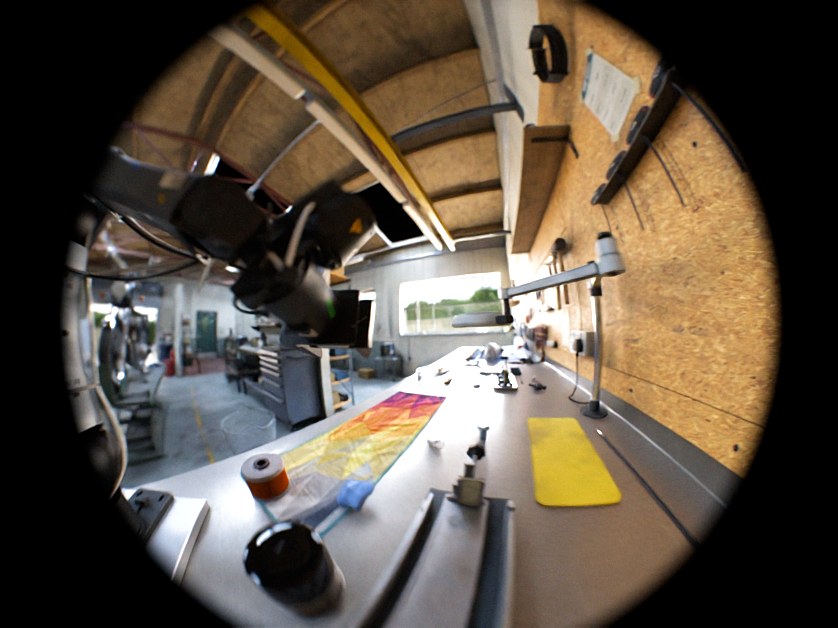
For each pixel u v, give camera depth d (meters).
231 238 0.084
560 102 0.271
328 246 0.135
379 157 2.089
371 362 4.802
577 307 0.608
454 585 0.067
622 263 0.170
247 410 1.825
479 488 0.171
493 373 0.952
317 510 0.163
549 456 0.260
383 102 1.285
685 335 0.129
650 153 0.108
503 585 0.056
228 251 0.106
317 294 0.146
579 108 0.216
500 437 0.370
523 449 0.307
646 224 0.189
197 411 1.340
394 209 3.295
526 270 1.612
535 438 0.332
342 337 0.197
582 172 0.357
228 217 0.081
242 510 0.114
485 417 0.485
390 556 0.111
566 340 0.736
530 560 0.084
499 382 0.807
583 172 0.352
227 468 0.177
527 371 0.964
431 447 0.358
